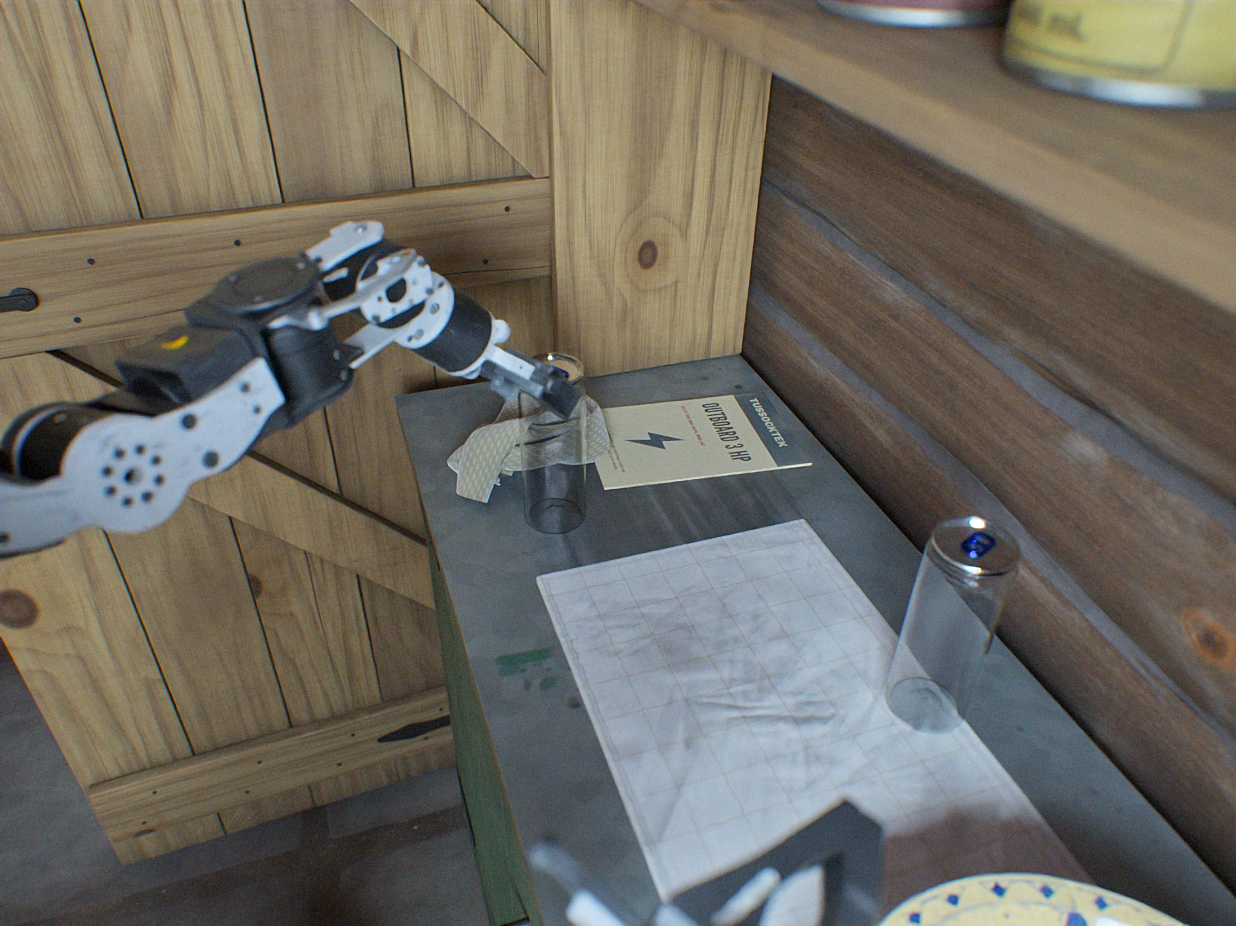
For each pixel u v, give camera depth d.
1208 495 0.579
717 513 0.875
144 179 0.931
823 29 0.478
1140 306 0.595
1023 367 0.715
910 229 0.801
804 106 0.940
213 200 0.966
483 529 0.852
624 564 0.814
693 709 0.686
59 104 0.870
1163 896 0.575
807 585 0.795
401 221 1.030
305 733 1.419
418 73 0.972
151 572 1.186
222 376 0.508
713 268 1.042
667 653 0.730
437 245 1.060
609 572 0.805
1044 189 0.321
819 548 0.835
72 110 0.877
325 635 1.351
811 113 0.928
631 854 0.593
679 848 0.595
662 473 0.918
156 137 0.915
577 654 0.728
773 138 0.999
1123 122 0.347
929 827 0.610
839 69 0.424
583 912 0.327
